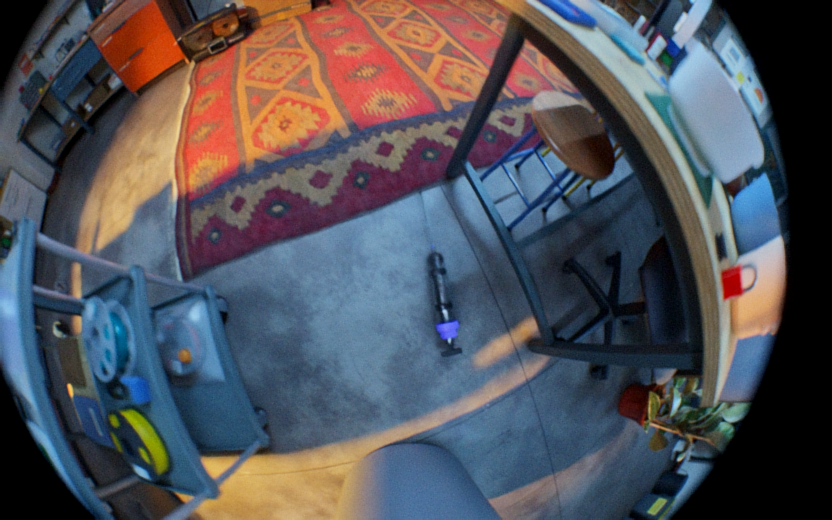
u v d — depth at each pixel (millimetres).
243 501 497
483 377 740
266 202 921
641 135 198
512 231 914
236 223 891
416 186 955
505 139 1056
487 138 1052
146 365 312
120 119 1170
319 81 1149
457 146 814
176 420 283
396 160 992
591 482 479
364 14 1449
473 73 1213
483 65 1251
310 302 816
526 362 752
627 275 856
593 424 625
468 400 713
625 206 982
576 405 672
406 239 895
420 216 924
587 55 221
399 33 1339
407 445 624
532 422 667
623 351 344
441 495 342
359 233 898
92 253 813
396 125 1052
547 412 676
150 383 300
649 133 183
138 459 173
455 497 332
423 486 385
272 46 1301
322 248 877
